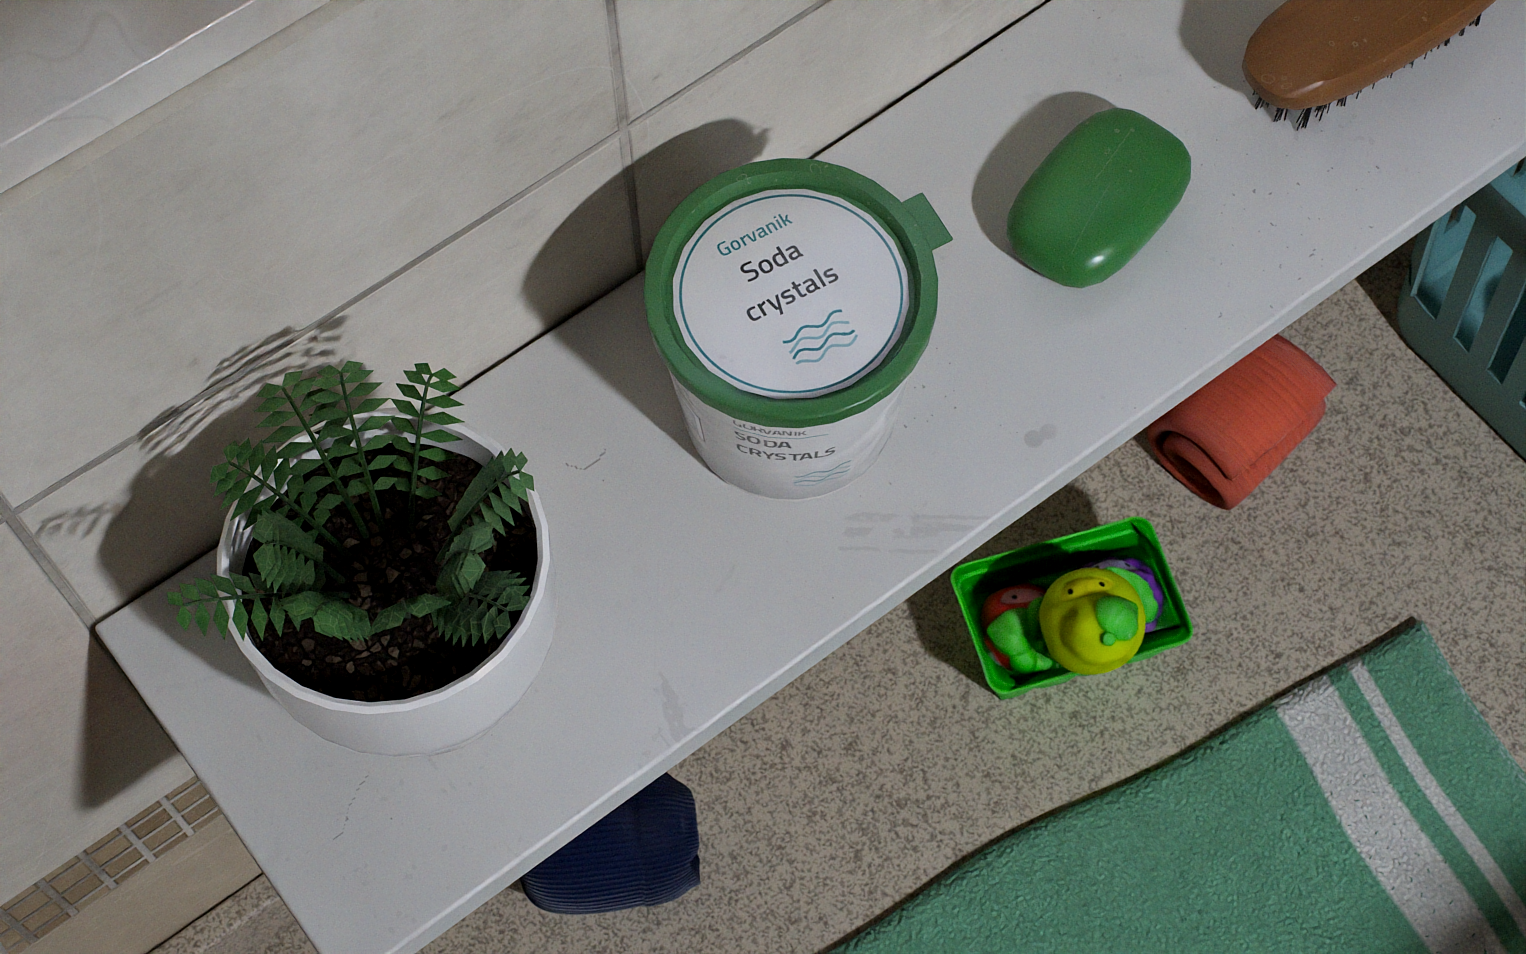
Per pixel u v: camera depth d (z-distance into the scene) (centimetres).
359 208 80.8
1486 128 99.5
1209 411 132.3
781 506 93.0
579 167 88.0
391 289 86.2
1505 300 127.7
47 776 99.2
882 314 85.6
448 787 88.6
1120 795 129.2
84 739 98.7
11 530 82.8
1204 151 99.2
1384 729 130.7
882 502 93.0
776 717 131.5
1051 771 130.3
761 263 86.4
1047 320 96.2
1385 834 128.5
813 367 84.8
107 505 85.5
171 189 73.5
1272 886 127.4
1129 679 132.3
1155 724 131.3
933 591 134.4
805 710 131.6
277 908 123.7
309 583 80.4
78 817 104.2
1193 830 128.5
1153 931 126.5
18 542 83.7
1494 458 137.5
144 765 104.3
